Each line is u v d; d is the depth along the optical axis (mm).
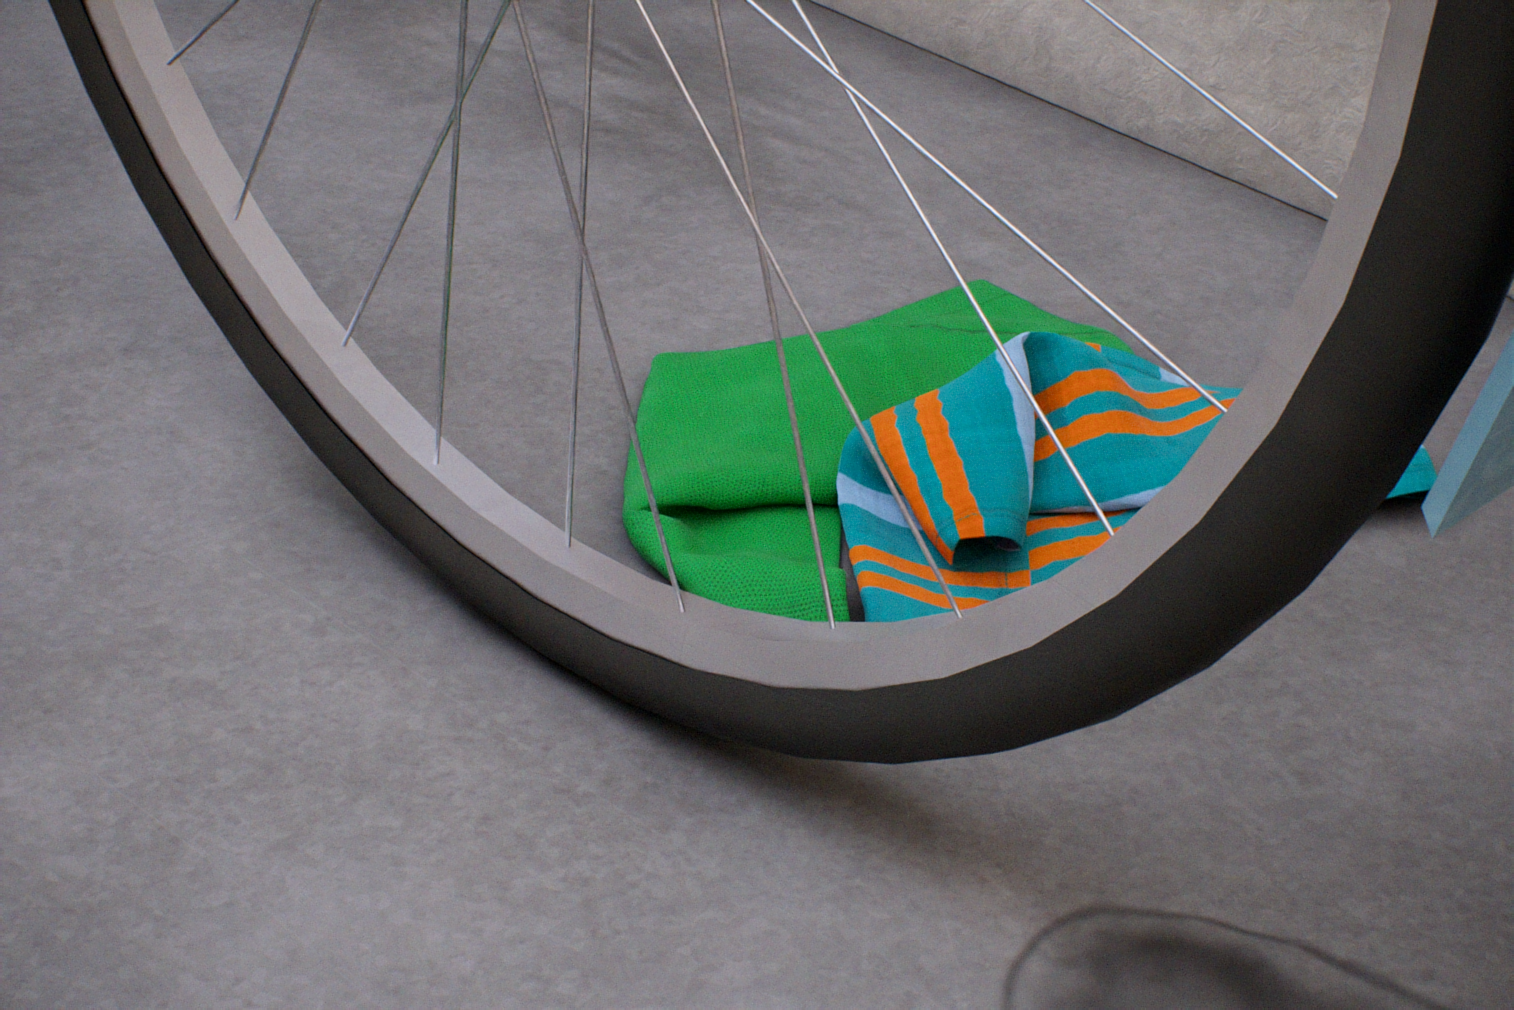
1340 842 807
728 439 989
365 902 769
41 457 990
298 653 881
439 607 908
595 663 842
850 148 1271
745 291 1131
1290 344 593
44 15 1397
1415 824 816
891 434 950
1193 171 1258
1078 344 976
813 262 1158
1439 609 925
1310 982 750
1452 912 779
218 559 931
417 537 897
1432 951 764
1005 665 699
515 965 747
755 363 1042
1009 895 780
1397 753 849
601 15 1422
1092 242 1185
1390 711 869
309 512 961
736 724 798
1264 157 1229
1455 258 547
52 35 1372
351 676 870
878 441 952
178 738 837
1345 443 584
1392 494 970
